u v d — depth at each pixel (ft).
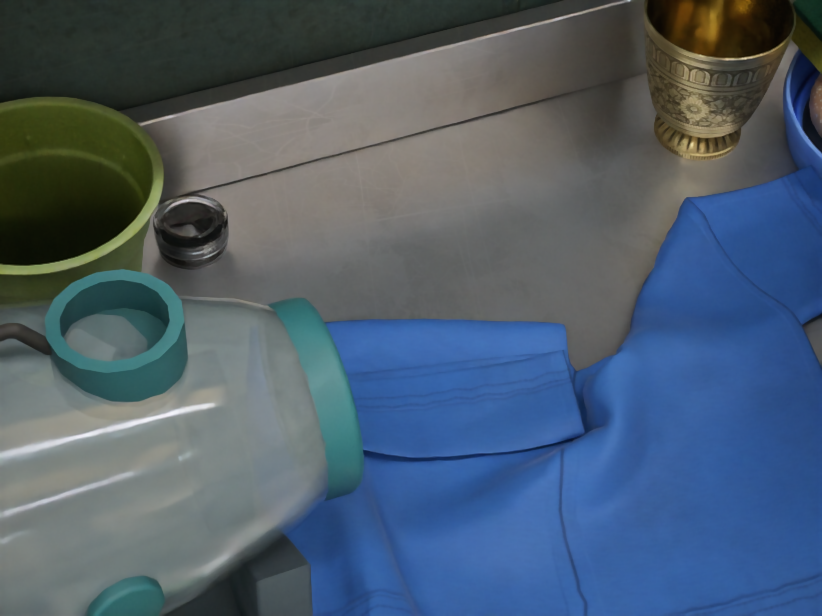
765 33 3.163
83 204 2.854
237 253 3.033
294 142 3.139
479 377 2.825
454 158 3.208
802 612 2.553
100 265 2.571
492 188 3.156
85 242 2.905
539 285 2.996
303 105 3.083
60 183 2.832
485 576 2.580
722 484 2.707
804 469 2.730
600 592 2.569
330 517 2.576
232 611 2.498
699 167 3.205
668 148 3.228
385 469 2.711
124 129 2.719
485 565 2.588
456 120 3.265
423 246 3.054
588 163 3.206
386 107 3.168
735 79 3.009
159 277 2.991
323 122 3.132
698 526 2.653
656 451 2.735
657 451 2.736
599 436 2.671
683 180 3.180
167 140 3.015
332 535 2.555
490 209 3.119
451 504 2.656
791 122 3.142
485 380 2.821
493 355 2.859
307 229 3.076
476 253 3.045
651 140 3.252
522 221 3.100
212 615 2.492
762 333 2.872
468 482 2.697
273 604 2.318
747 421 2.793
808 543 2.635
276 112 3.069
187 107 2.994
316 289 2.979
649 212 3.122
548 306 2.963
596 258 3.042
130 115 2.977
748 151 3.237
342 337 2.868
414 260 3.030
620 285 2.999
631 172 3.192
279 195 3.133
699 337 2.830
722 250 3.020
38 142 2.784
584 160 3.211
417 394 2.799
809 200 3.127
